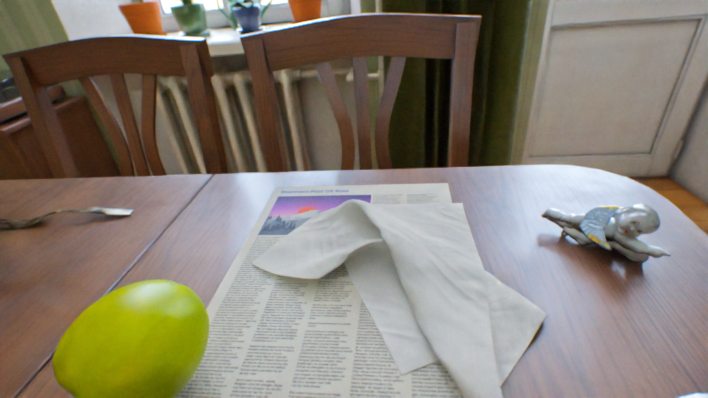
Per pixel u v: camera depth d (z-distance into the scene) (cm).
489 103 123.7
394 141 136.3
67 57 72.9
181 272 42.1
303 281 39.2
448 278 35.3
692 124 174.4
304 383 29.4
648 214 34.3
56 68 74.1
